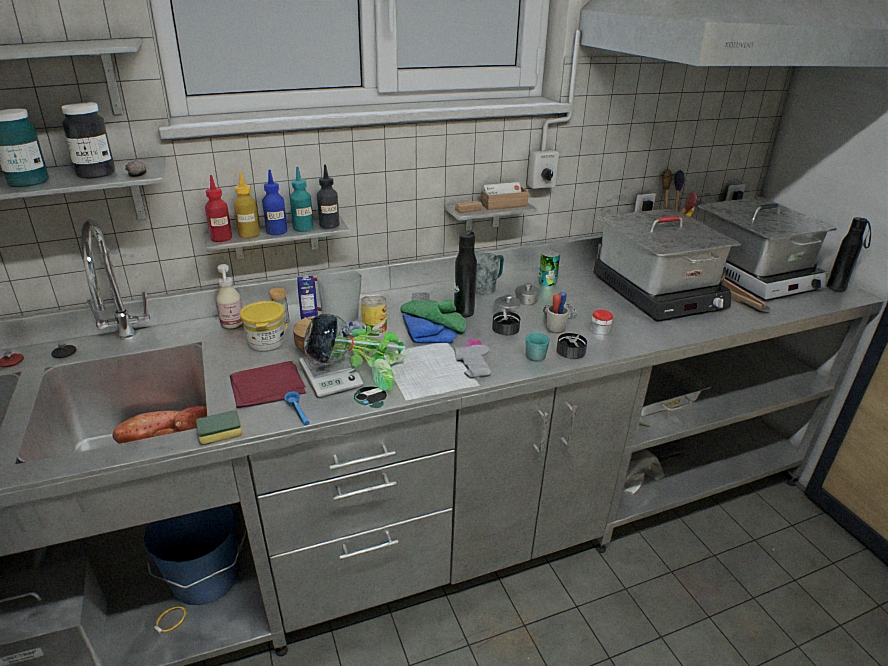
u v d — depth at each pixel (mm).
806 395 2222
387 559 1807
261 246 1853
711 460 2440
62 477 1273
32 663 1569
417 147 1877
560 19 1885
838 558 2206
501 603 2044
